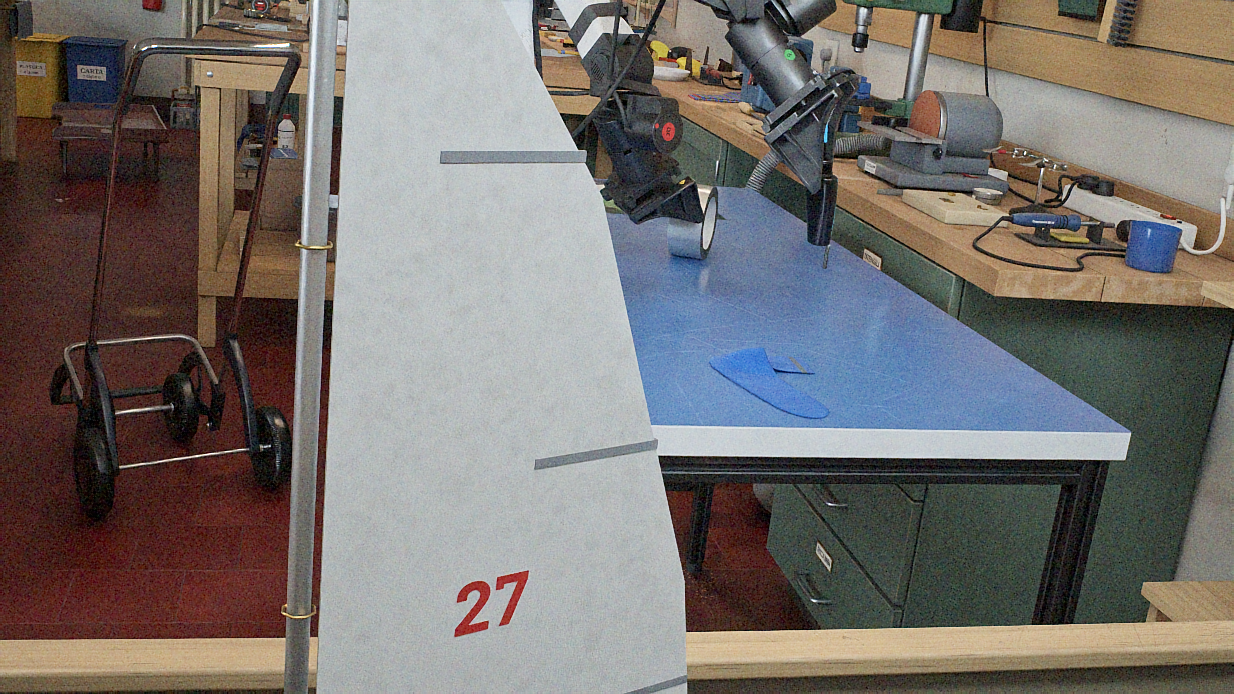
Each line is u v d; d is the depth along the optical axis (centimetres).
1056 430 132.2
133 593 238.6
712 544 284.6
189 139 697.5
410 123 32.4
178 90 750.6
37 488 275.8
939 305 193.1
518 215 35.1
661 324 154.5
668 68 393.0
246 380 285.1
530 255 35.7
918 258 200.5
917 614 205.2
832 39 370.6
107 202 250.8
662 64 398.3
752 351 139.8
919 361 150.9
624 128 169.5
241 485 288.3
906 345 156.8
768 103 320.9
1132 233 186.7
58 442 299.8
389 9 31.1
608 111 172.2
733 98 346.1
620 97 169.8
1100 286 180.4
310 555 34.0
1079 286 179.7
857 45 266.9
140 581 243.0
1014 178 262.3
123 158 629.4
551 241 35.9
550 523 38.9
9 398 322.2
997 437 130.5
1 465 284.7
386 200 32.6
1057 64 251.6
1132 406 201.9
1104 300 181.2
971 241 193.6
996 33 275.2
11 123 590.6
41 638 220.8
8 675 53.9
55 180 567.0
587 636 41.2
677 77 381.7
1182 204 213.2
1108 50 235.1
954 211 204.9
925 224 203.0
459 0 32.2
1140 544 210.4
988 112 236.6
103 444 260.4
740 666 61.3
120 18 742.8
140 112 636.8
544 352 36.9
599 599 41.1
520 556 38.6
